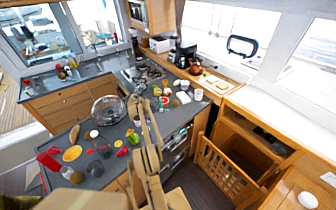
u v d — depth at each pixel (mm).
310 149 892
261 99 1292
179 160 1506
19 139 2272
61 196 312
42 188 1723
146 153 502
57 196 312
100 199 306
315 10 895
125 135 1139
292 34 1036
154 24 1786
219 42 2432
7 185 1765
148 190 529
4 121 2584
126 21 2246
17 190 1718
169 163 1441
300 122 1083
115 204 294
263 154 2300
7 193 1698
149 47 2371
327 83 1465
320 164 883
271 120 1109
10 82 3587
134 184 1159
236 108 1224
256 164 2518
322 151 907
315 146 934
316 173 924
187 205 849
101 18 5096
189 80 1589
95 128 1204
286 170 1027
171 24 1924
